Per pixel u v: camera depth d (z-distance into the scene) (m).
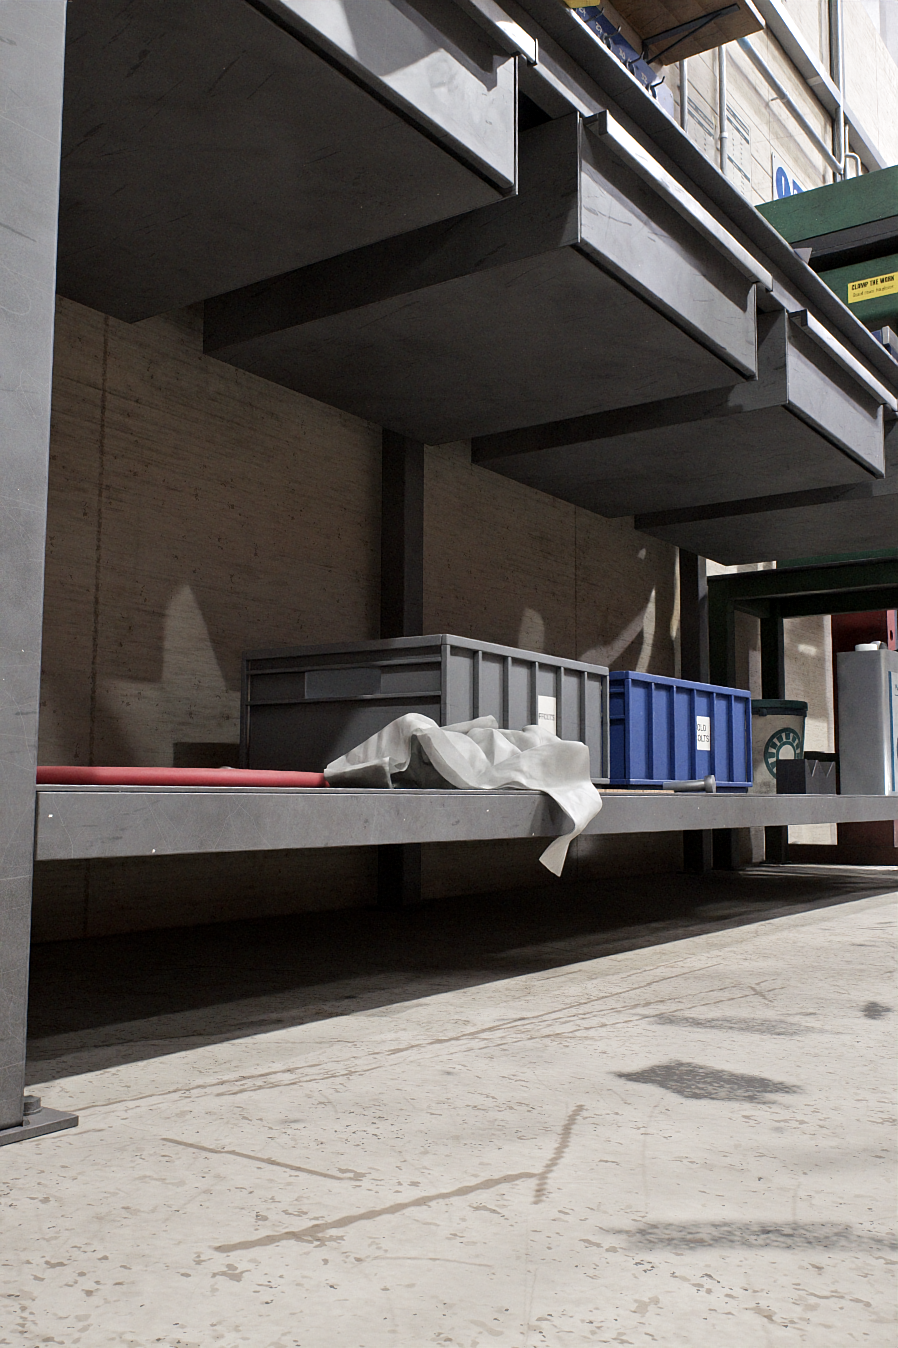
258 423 1.756
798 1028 0.915
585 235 1.172
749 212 1.478
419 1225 0.491
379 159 1.011
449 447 2.157
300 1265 0.448
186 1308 0.410
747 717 1.972
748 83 3.532
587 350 1.441
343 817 0.830
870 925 1.660
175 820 0.706
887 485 2.119
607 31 2.718
